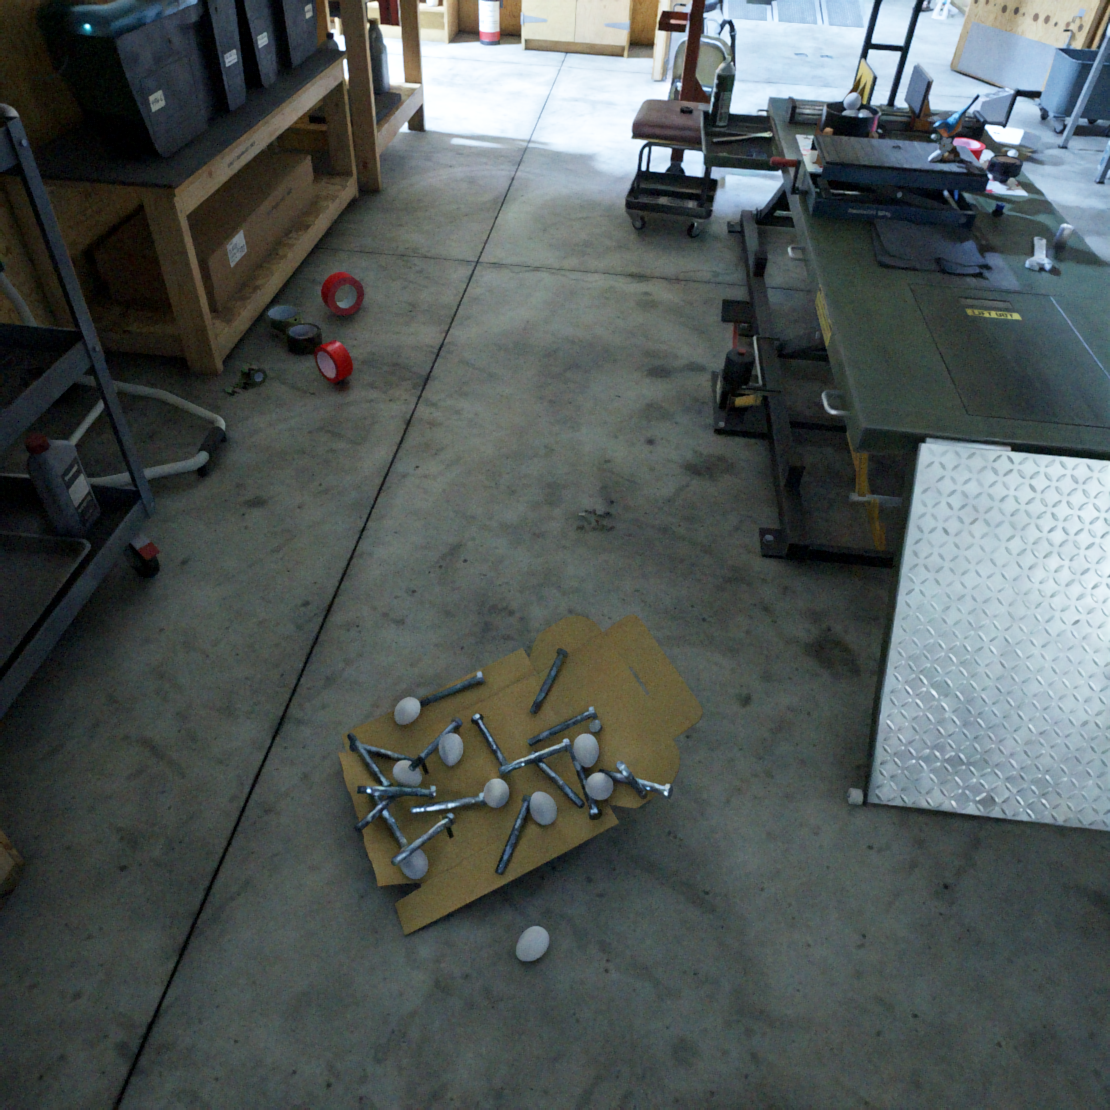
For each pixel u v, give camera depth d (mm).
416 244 3276
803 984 1302
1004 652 1478
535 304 2945
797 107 2791
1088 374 1625
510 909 1369
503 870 1366
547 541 2033
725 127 2843
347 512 2081
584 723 1516
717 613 1880
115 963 1282
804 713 1686
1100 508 1441
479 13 5897
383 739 1577
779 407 2404
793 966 1322
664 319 2903
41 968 1273
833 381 2645
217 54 2438
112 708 1625
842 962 1329
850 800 1527
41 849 1410
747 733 1644
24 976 1263
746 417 2439
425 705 1607
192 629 1780
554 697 1570
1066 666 1475
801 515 2048
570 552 2008
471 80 5063
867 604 1921
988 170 2416
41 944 1298
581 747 1444
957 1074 1219
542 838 1398
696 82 3850
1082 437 1461
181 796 1493
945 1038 1254
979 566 1465
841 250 2016
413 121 4275
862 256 1995
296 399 2441
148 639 1755
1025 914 1399
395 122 3785
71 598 1603
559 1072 1200
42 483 1672
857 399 1521
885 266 1958
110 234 2678
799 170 2430
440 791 1487
